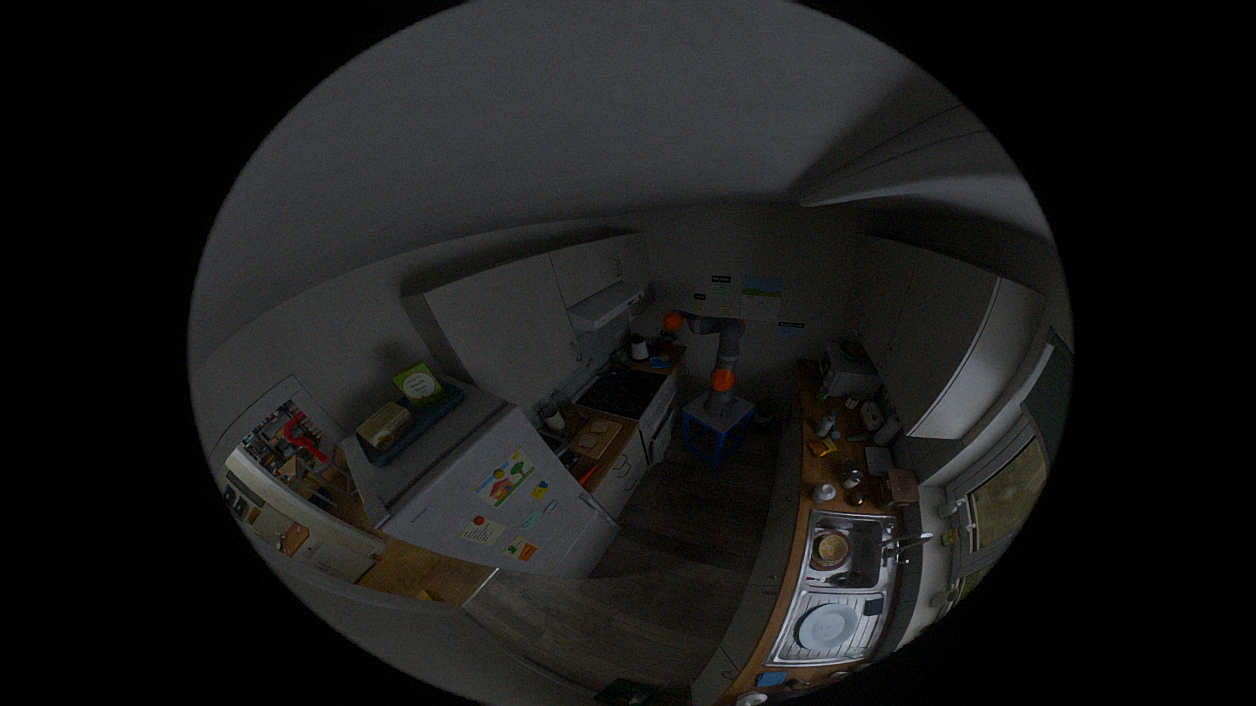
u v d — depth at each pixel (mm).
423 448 524
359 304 614
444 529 432
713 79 88
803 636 290
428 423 592
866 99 61
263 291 171
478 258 1038
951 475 482
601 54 59
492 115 106
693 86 100
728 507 1624
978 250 377
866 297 1118
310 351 466
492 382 899
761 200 1129
